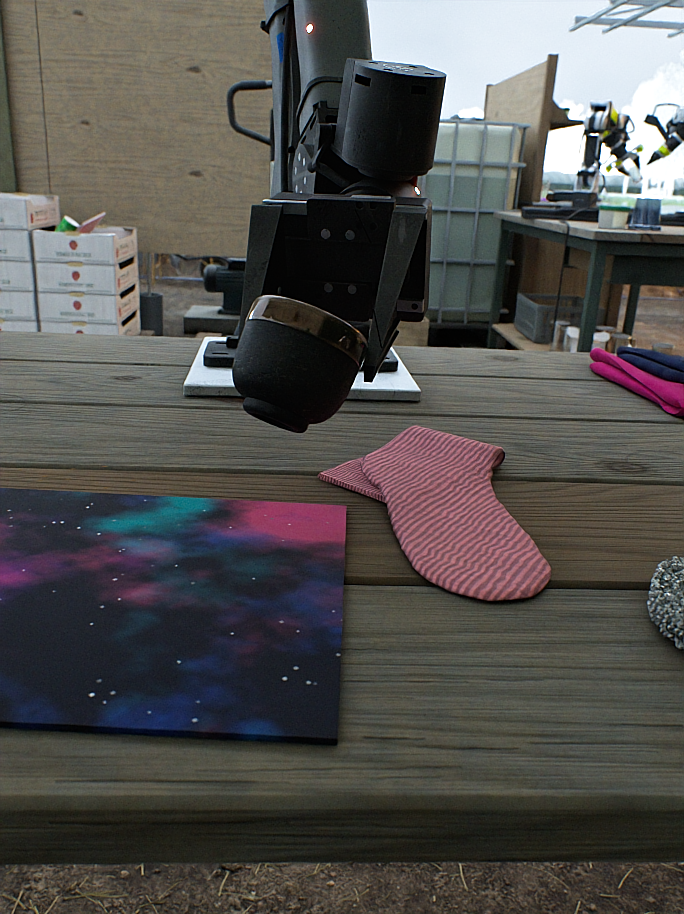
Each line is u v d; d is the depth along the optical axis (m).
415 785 0.253
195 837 0.247
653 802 0.253
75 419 0.597
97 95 3.620
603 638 0.342
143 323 4.256
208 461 0.525
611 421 0.668
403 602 0.362
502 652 0.328
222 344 0.780
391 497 0.459
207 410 0.636
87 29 3.527
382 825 0.249
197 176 3.761
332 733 0.270
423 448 0.537
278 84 0.686
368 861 0.254
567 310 3.440
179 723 0.271
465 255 3.966
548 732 0.281
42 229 3.650
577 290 4.075
